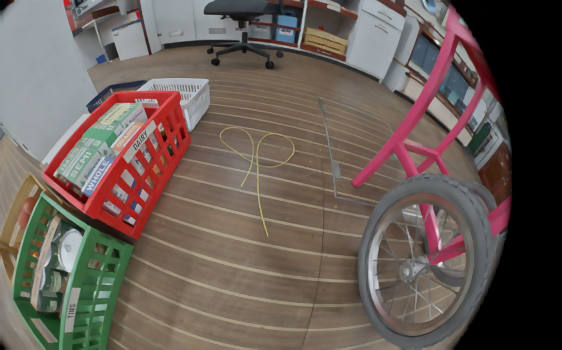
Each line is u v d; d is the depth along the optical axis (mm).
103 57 1613
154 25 1171
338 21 1037
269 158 507
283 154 516
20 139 307
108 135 331
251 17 791
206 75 874
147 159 377
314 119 627
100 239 242
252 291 307
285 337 238
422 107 161
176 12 1050
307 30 1000
